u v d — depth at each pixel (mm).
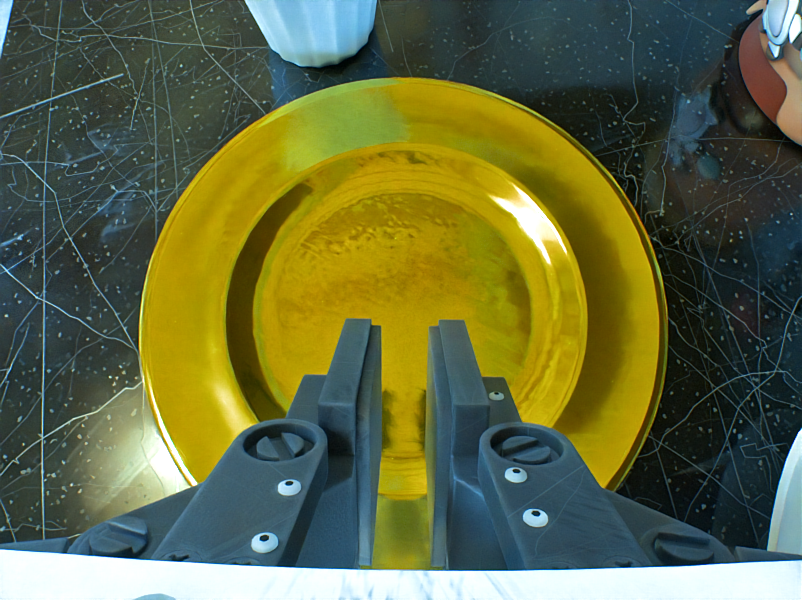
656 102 204
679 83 207
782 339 178
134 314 181
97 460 167
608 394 160
